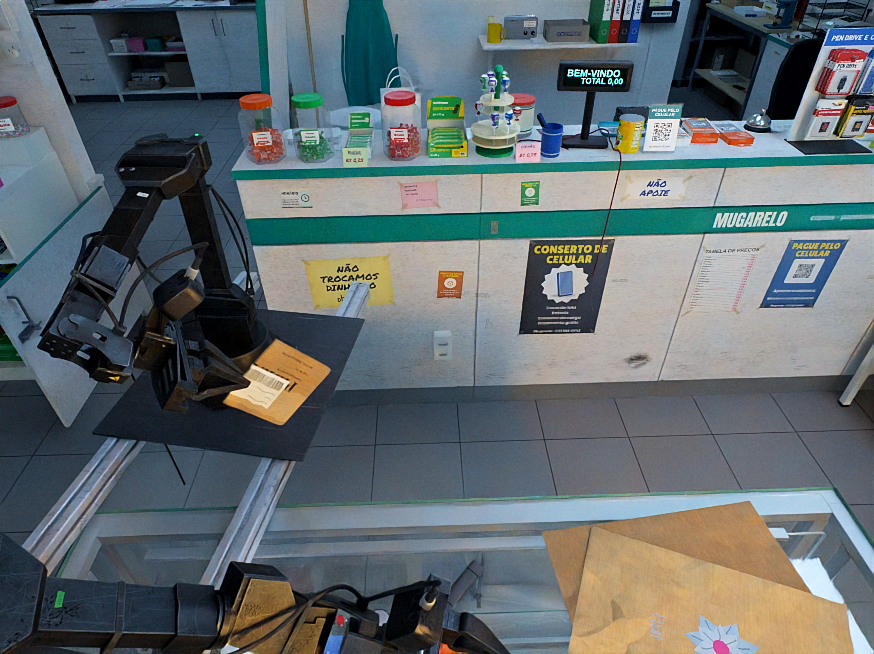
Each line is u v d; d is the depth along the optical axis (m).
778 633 0.739
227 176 4.346
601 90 1.746
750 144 1.849
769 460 2.183
